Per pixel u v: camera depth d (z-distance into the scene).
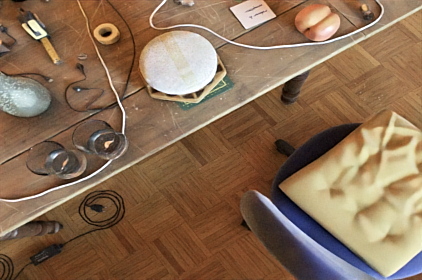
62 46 0.928
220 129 1.595
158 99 0.870
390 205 0.969
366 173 1.002
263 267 1.444
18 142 0.876
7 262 1.539
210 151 1.576
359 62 1.610
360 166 1.017
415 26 1.625
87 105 0.883
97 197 1.567
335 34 0.868
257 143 1.565
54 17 0.951
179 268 1.473
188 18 0.914
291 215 1.041
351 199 0.988
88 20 0.939
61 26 0.943
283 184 1.029
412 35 1.617
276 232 0.659
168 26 0.914
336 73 1.607
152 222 1.526
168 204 1.538
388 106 1.551
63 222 1.561
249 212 0.725
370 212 0.975
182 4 0.925
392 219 0.963
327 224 0.986
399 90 1.563
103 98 0.883
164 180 1.564
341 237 0.976
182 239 1.499
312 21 0.804
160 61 0.782
